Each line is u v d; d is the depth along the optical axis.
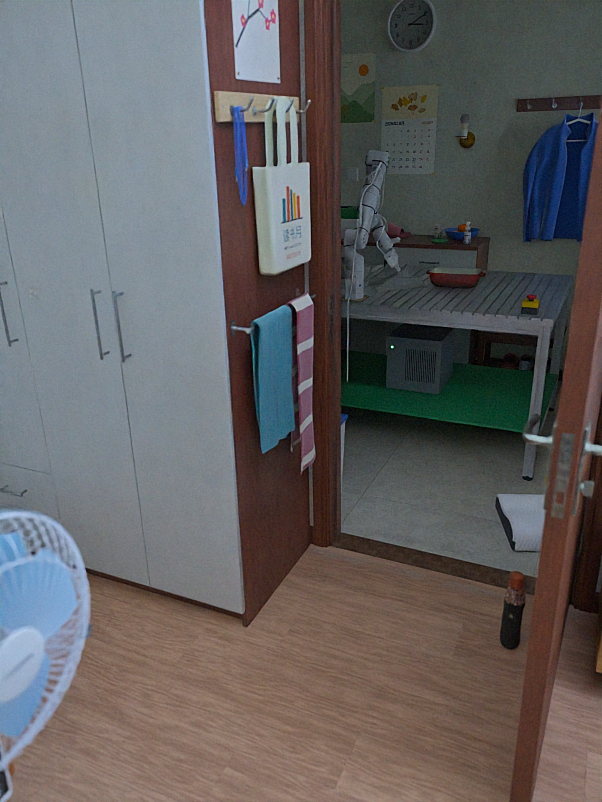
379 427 3.828
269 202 1.907
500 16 3.879
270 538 2.381
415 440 3.657
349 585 2.506
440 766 1.794
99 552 2.465
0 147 1.991
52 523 0.916
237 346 1.972
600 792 1.719
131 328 2.026
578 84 3.835
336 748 1.852
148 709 1.993
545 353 2.967
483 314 3.023
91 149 1.860
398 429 3.797
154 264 1.907
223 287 1.861
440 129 4.222
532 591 2.449
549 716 1.937
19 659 0.825
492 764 1.797
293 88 2.071
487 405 3.482
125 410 2.157
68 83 1.816
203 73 1.646
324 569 2.601
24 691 0.845
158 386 2.063
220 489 2.105
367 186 3.168
